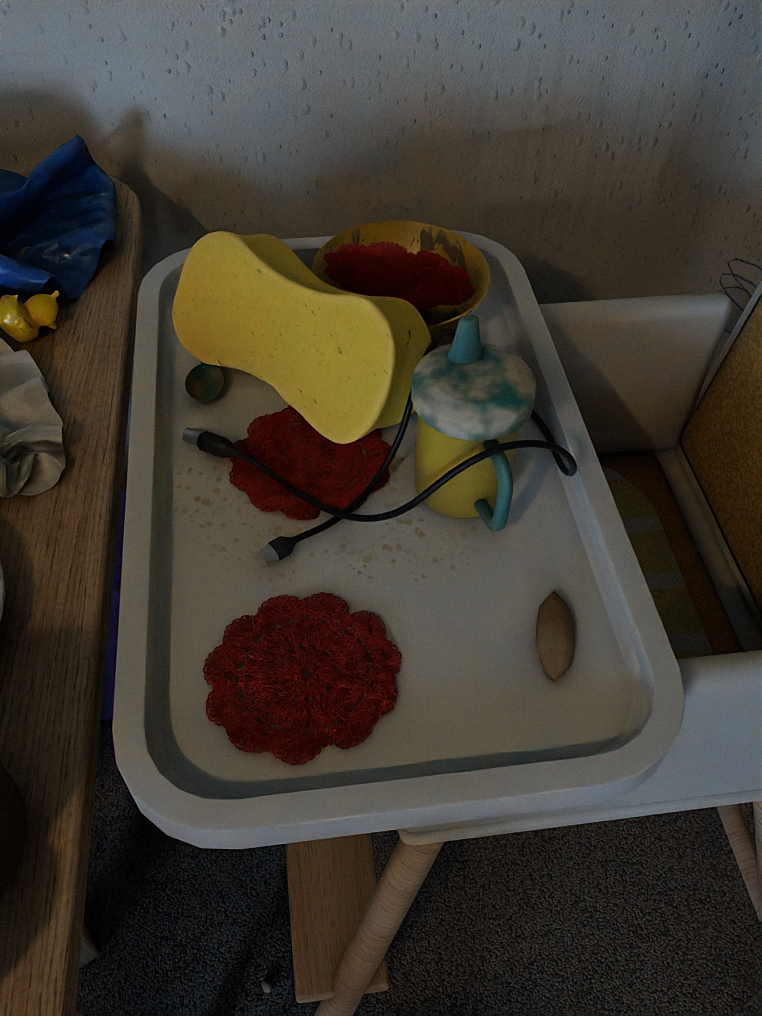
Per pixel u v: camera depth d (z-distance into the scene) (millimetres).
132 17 787
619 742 480
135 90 835
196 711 488
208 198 926
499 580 547
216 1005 1065
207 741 477
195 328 623
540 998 1077
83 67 814
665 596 749
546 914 1138
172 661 507
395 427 628
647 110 909
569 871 1172
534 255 1026
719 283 1088
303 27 810
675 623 733
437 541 565
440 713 490
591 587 545
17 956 419
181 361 667
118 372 675
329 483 589
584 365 775
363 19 811
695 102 908
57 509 589
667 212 1003
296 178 920
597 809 649
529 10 821
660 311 744
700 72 885
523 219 988
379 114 879
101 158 880
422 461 558
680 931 1129
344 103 867
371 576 547
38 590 549
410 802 439
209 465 602
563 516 580
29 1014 404
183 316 626
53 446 614
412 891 716
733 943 1121
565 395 626
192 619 525
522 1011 1068
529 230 1000
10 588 549
